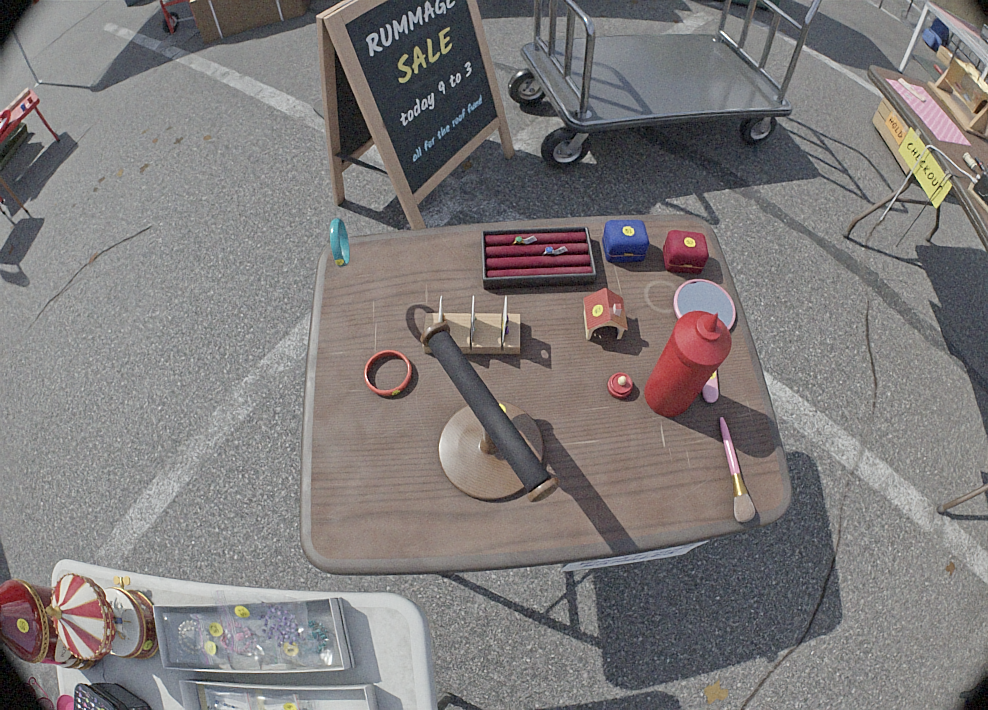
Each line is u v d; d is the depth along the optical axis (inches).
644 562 54.22
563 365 33.26
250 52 107.24
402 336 34.33
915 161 51.90
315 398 32.31
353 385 32.73
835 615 49.03
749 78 79.09
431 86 62.46
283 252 74.85
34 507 54.25
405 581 53.58
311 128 88.96
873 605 48.85
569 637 50.50
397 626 25.88
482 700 47.14
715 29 109.48
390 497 29.42
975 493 47.31
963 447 57.76
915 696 40.92
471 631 50.98
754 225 76.78
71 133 100.66
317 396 32.38
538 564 27.87
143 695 22.03
